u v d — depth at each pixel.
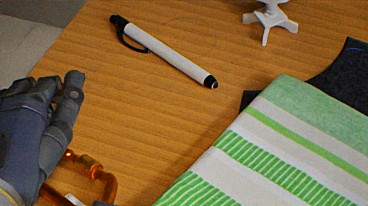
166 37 0.931
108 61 0.916
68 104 0.720
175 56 0.895
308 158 0.808
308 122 0.833
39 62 0.924
